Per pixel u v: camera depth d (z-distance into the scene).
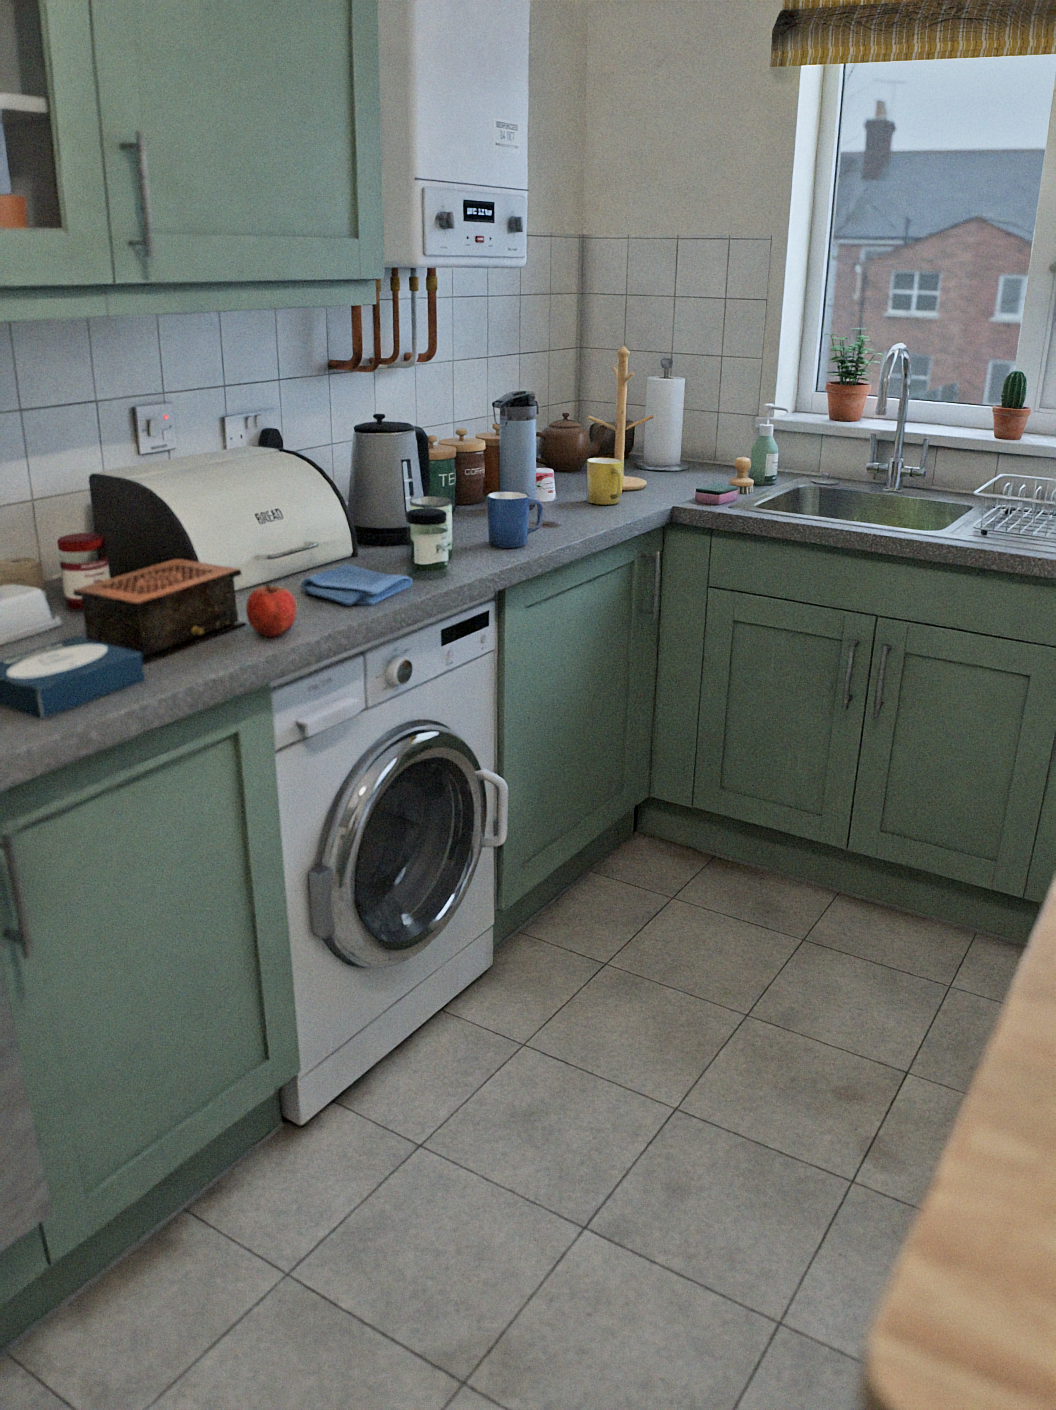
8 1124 1.346
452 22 2.083
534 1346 1.575
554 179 2.988
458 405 2.830
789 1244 1.748
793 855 2.793
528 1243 1.748
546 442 2.943
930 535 2.333
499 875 2.352
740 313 2.977
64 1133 1.479
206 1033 1.688
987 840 2.456
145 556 1.856
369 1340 1.579
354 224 1.963
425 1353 1.561
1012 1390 0.548
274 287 1.857
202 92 1.637
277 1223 1.776
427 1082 2.097
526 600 2.197
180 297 1.702
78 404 1.919
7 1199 1.366
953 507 2.682
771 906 2.690
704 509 2.551
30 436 1.854
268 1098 1.930
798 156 2.807
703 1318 1.620
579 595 2.389
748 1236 1.763
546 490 2.604
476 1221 1.788
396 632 1.896
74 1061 1.480
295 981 1.861
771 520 2.465
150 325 2.008
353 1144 1.944
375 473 2.158
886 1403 0.545
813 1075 2.124
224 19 1.640
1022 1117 0.733
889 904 2.687
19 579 1.744
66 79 1.444
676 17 2.837
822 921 2.630
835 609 2.483
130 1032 1.556
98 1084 1.524
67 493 1.938
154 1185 1.645
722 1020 2.281
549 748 2.416
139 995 1.557
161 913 1.562
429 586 1.922
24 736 1.303
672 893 2.742
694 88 2.868
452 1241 1.749
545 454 2.955
